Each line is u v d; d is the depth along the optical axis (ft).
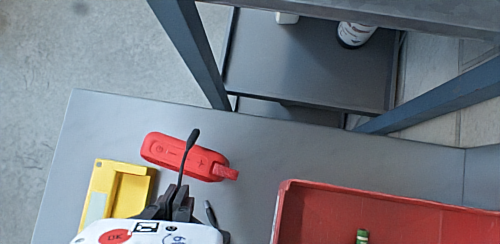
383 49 2.436
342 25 2.260
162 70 4.419
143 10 4.598
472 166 1.244
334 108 2.294
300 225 1.271
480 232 1.033
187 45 1.263
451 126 1.581
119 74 4.432
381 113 2.231
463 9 1.079
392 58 2.318
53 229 1.316
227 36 2.377
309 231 1.265
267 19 2.515
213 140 1.359
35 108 4.387
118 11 4.610
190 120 1.379
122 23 4.573
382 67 2.410
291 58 2.449
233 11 2.417
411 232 1.250
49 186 1.349
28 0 4.702
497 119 1.264
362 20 1.068
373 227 1.259
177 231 0.649
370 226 1.260
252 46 2.478
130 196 1.290
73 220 1.319
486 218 1.018
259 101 3.815
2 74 4.499
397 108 1.946
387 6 1.013
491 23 0.990
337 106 2.251
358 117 3.240
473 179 1.226
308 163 1.327
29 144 4.297
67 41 4.554
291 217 1.278
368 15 1.032
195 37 1.204
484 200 1.146
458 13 1.076
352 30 2.168
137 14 4.590
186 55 1.380
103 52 4.501
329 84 2.401
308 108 3.778
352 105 2.249
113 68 4.451
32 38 4.584
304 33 2.483
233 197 1.313
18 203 4.157
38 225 1.321
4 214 4.137
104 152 1.367
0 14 4.677
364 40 2.287
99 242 0.586
